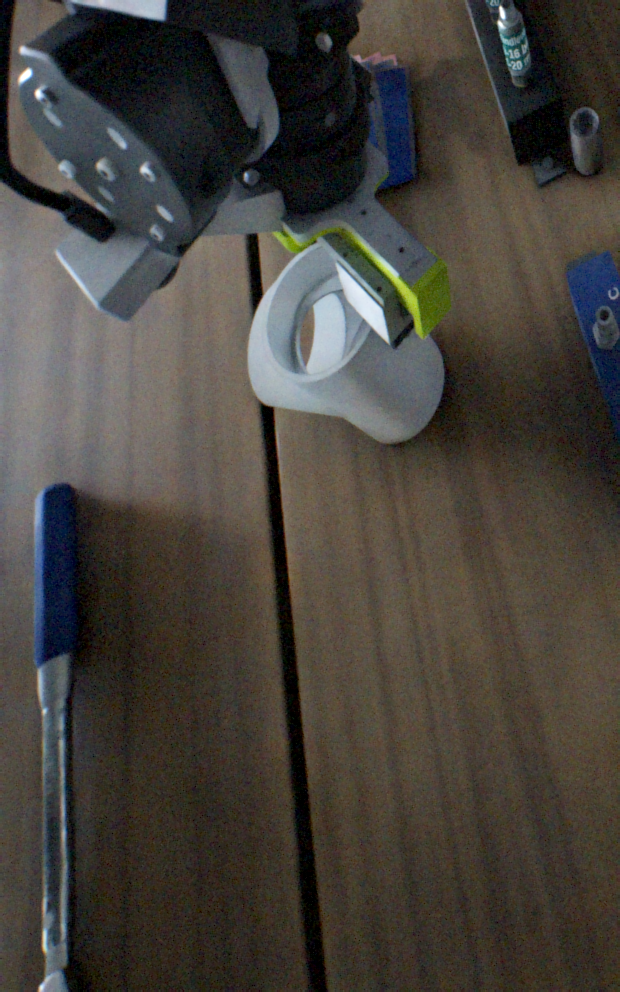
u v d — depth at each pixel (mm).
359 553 433
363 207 303
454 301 509
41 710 407
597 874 353
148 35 190
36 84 179
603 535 427
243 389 491
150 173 186
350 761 383
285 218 292
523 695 391
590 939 342
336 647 410
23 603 436
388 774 379
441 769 378
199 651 415
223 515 451
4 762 397
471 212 544
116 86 179
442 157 571
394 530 438
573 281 454
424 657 404
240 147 218
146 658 416
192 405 488
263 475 461
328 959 346
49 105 180
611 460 447
